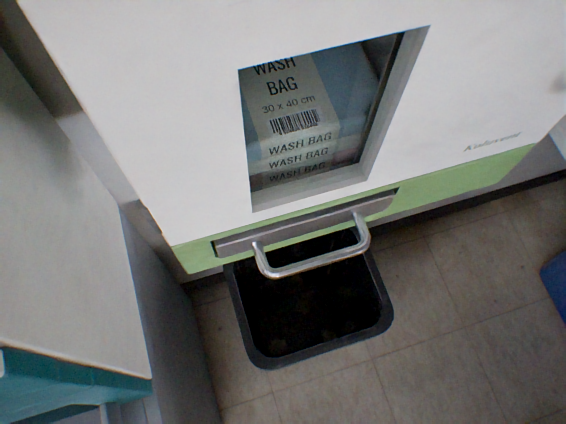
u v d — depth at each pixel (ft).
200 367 3.892
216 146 0.893
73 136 2.011
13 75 1.411
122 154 0.820
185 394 2.823
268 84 1.227
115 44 0.597
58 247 1.395
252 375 4.409
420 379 4.425
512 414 4.316
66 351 1.232
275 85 1.226
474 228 5.043
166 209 1.067
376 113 1.150
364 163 1.268
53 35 0.555
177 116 0.773
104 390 1.503
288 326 4.580
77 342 1.329
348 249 1.410
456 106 1.051
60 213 1.500
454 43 0.827
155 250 3.468
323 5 0.649
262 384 4.380
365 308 3.458
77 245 1.582
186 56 0.656
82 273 1.551
